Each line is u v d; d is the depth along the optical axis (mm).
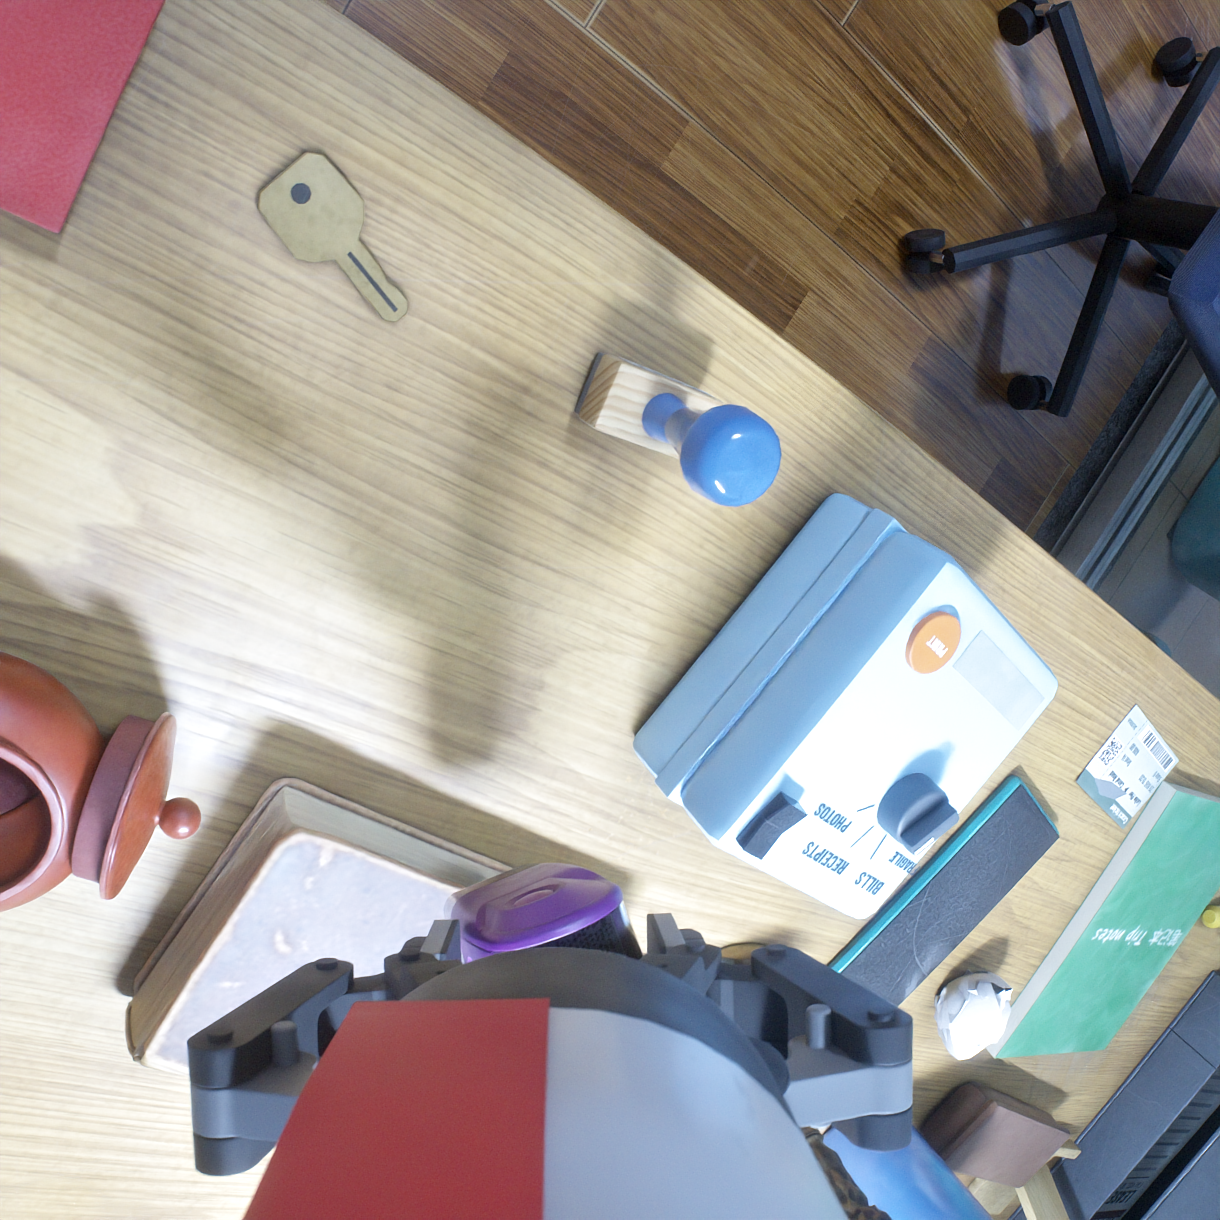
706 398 319
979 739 368
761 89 1085
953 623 330
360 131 260
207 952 311
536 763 375
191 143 244
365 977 235
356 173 264
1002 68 1200
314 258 267
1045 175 1299
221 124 245
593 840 404
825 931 500
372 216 271
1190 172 1410
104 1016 342
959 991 559
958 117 1204
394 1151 87
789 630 354
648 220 1097
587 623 358
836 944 510
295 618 311
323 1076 101
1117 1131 781
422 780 357
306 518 299
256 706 318
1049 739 514
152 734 272
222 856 332
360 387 290
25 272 240
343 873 319
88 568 277
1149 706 547
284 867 309
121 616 287
